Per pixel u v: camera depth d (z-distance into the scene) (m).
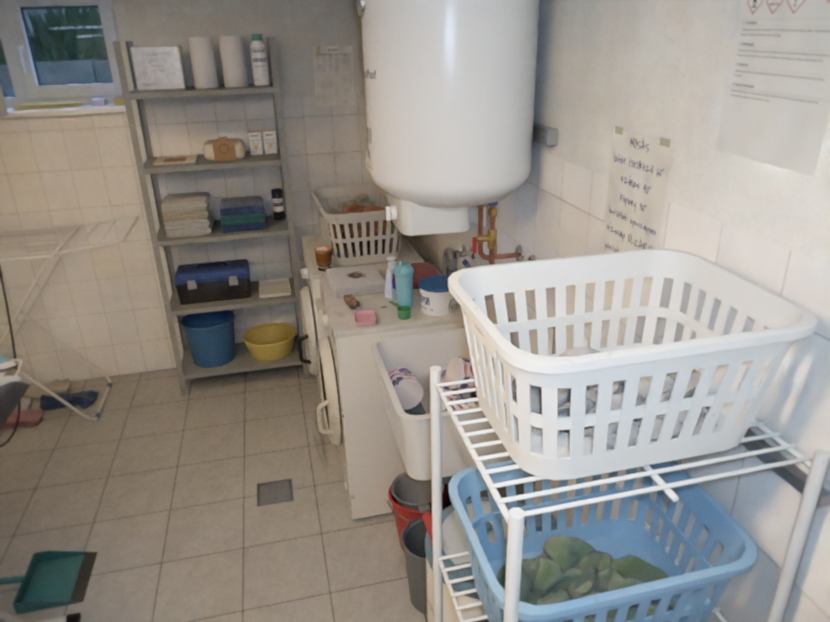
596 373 0.760
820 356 0.891
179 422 3.243
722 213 1.053
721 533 1.062
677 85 1.127
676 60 1.122
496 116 1.493
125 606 2.193
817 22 0.831
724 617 1.168
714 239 1.079
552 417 0.791
